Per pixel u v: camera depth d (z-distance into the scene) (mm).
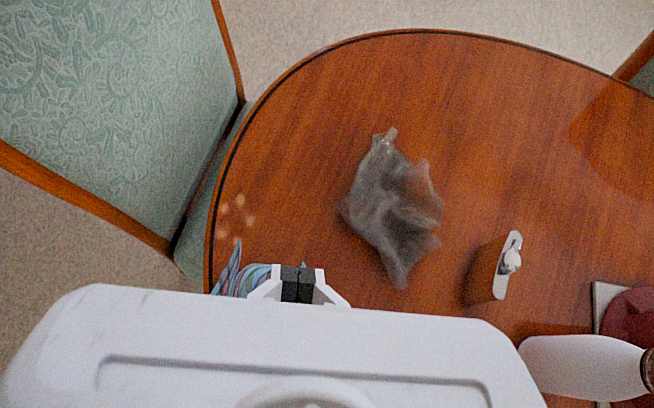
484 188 720
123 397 108
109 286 165
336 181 686
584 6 1813
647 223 749
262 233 651
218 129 907
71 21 497
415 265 673
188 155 805
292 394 116
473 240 696
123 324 148
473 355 167
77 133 550
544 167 745
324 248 660
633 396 462
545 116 769
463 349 170
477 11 1727
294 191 673
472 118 747
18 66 459
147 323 150
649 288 699
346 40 752
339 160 695
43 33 471
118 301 158
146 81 635
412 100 738
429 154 720
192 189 925
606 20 1813
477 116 749
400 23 1662
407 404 143
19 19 447
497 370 162
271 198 665
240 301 172
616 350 474
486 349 172
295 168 682
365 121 717
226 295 564
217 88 828
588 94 793
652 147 787
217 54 793
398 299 658
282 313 170
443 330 179
